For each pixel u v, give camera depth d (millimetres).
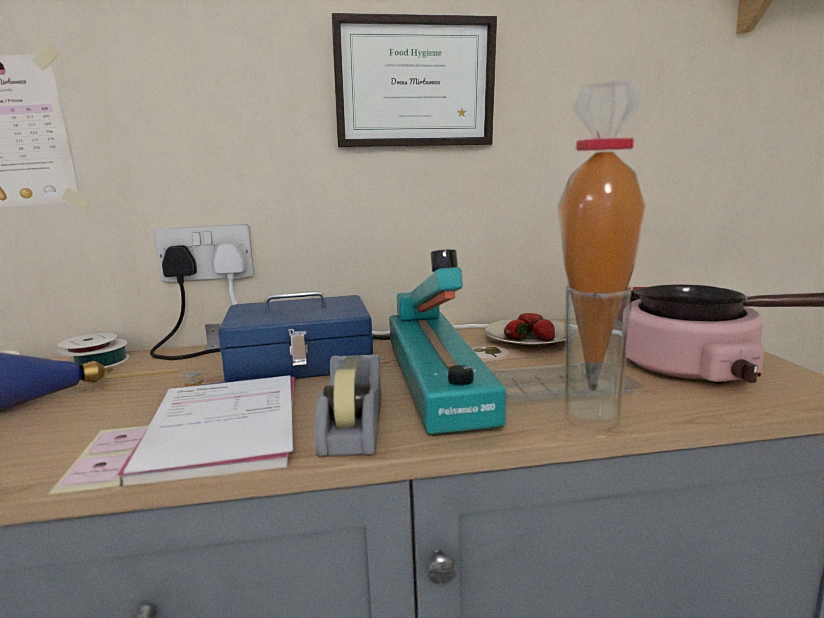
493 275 980
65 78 813
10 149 824
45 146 829
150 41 818
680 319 685
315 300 859
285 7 833
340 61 836
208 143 862
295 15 837
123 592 530
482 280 980
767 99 977
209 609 548
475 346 857
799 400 626
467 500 555
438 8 864
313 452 550
